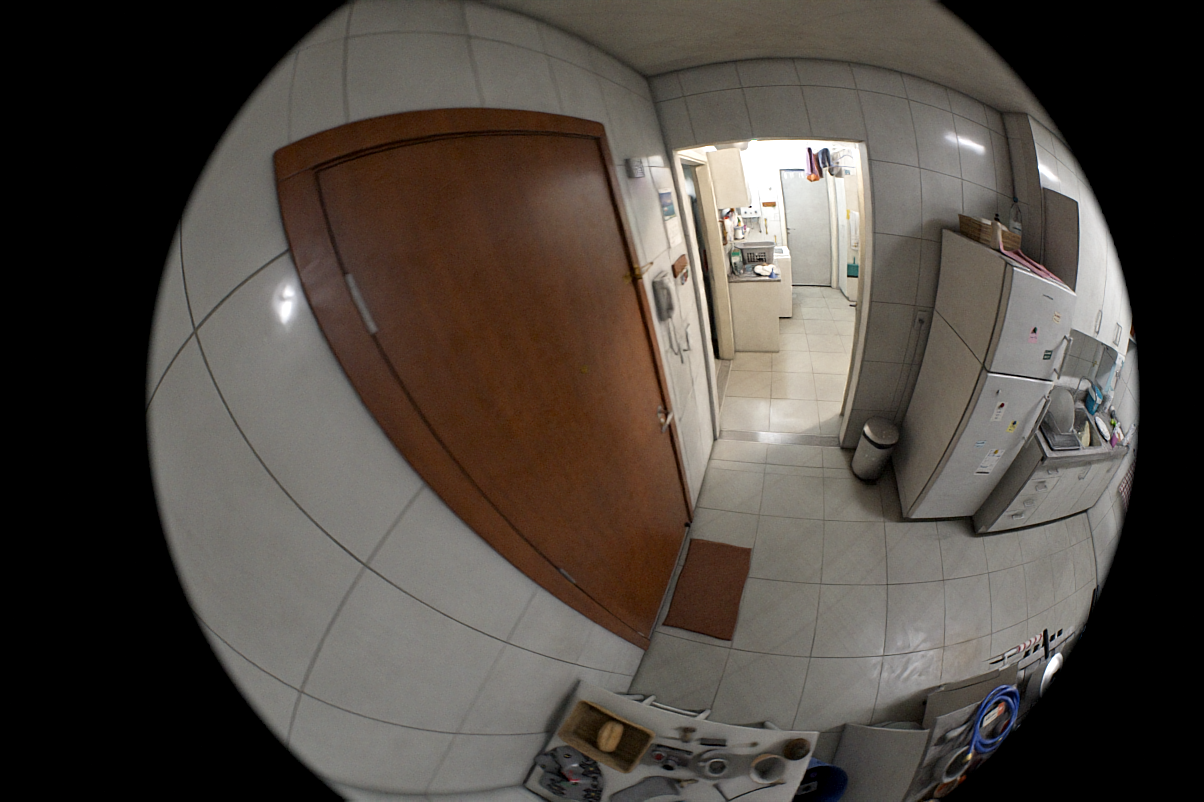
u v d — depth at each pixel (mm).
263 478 150
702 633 1354
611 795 357
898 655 838
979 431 855
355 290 262
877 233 1136
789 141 3237
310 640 139
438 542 405
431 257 375
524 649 561
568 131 592
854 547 1474
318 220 181
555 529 701
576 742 513
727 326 3160
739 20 433
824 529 1646
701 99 1024
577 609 757
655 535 1357
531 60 407
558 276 671
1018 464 777
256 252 110
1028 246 495
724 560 1689
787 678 1017
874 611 1115
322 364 239
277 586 127
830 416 2377
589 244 771
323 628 171
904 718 500
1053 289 309
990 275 594
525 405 607
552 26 397
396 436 341
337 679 145
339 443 265
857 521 1600
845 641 1057
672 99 1063
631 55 724
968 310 820
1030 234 440
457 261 422
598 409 870
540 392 648
